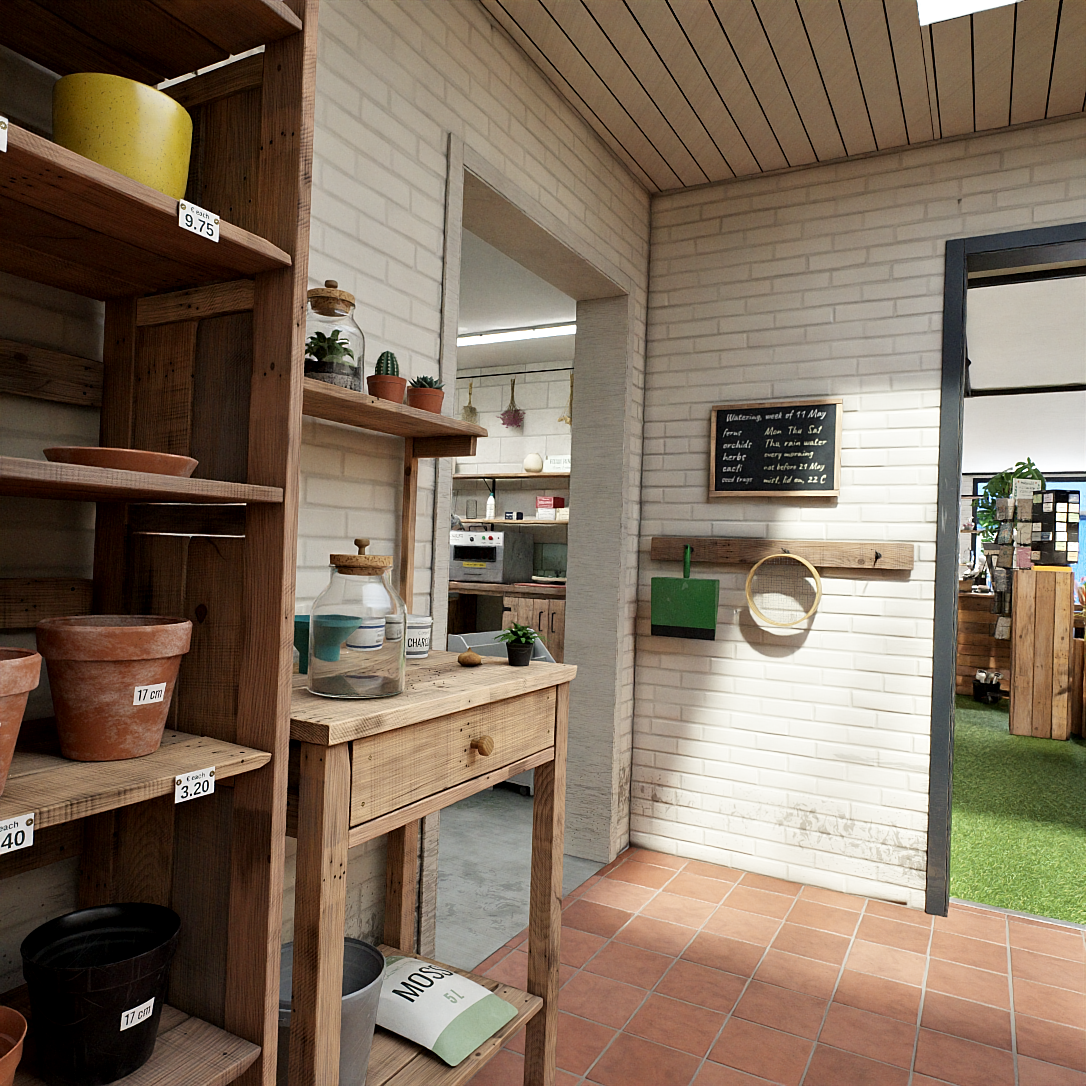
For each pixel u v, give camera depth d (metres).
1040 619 5.544
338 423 1.703
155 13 1.015
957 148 2.695
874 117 2.601
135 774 0.902
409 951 1.847
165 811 1.137
